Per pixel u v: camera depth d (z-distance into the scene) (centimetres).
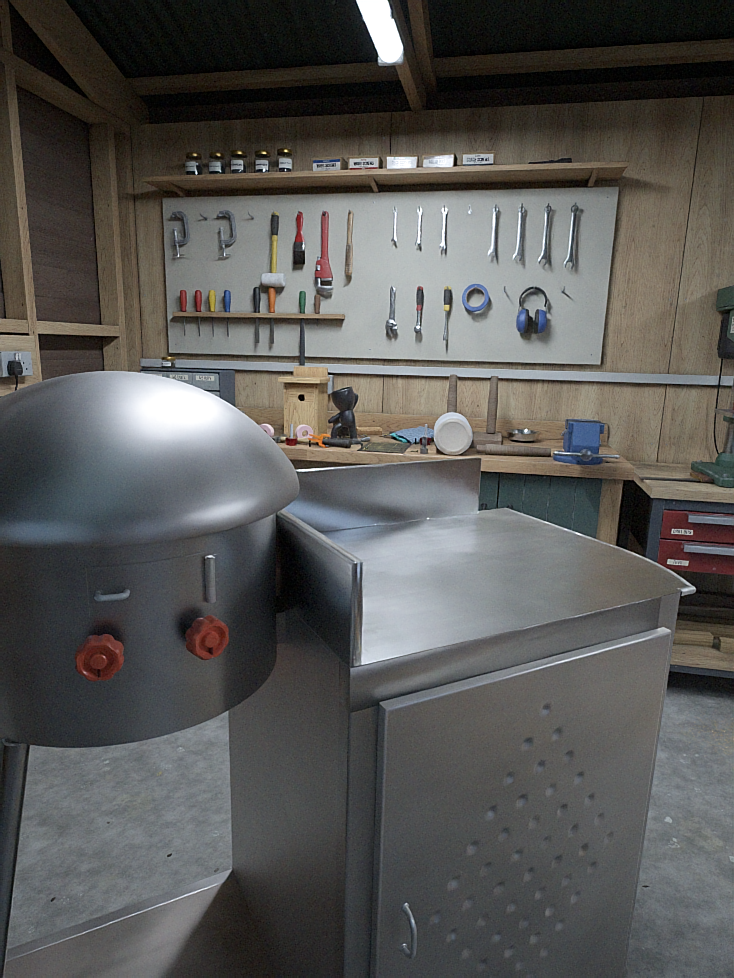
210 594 74.2
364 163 262.7
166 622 72.5
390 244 278.4
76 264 279.7
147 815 176.7
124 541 64.9
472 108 263.0
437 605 96.4
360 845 83.9
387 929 87.1
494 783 90.9
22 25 239.4
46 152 256.7
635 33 239.6
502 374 280.9
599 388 276.2
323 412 274.1
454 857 90.2
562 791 98.5
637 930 145.1
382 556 118.4
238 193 290.2
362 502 136.2
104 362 302.2
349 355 292.6
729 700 243.0
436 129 267.5
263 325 298.0
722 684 254.8
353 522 136.3
